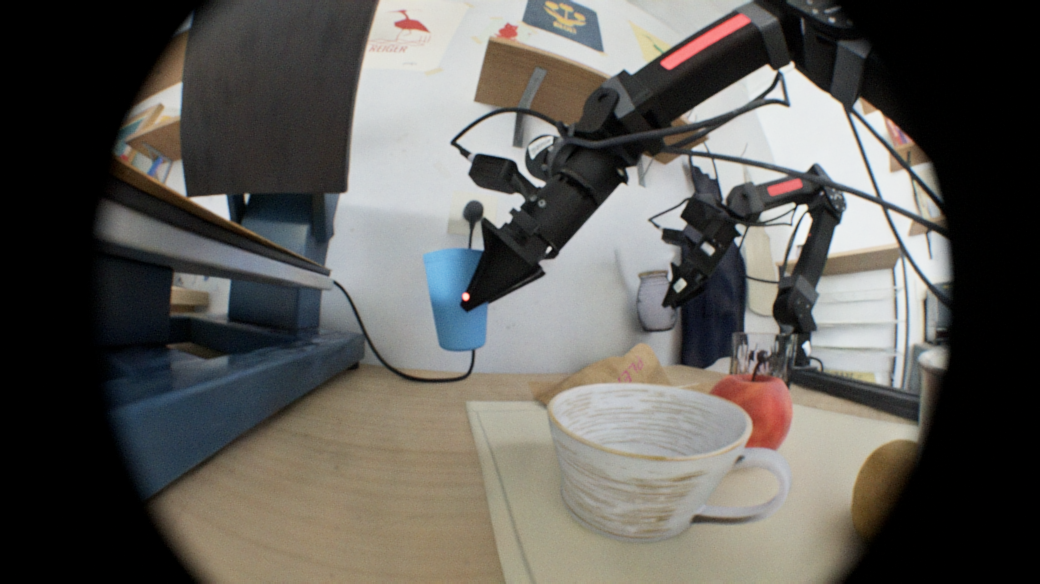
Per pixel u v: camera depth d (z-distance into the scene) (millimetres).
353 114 183
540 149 259
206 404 54
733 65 121
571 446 87
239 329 188
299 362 153
